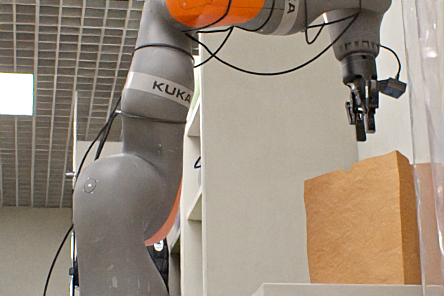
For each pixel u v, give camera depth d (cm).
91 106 628.5
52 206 818.4
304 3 237.7
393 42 377.8
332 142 414.5
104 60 569.2
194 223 456.4
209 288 390.8
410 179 228.7
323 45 425.7
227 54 418.4
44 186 771.5
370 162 229.9
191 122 452.4
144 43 229.3
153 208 221.3
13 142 683.9
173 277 506.7
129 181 218.3
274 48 422.1
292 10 237.0
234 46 419.8
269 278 395.3
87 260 216.6
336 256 233.6
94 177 218.6
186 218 456.5
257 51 420.7
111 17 522.3
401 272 218.7
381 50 390.7
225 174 404.2
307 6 238.4
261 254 397.4
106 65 579.3
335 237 234.2
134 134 228.4
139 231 217.5
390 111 378.7
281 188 406.0
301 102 417.3
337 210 234.8
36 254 806.1
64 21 528.6
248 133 410.3
